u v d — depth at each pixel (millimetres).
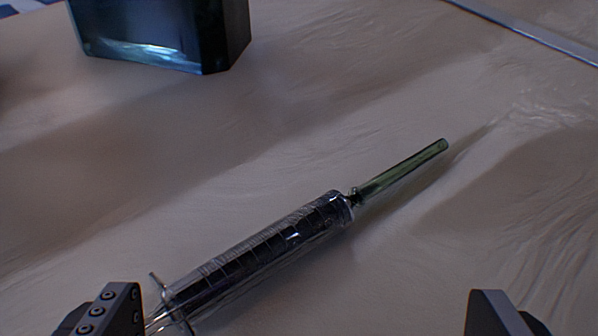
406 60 290
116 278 179
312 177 217
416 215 200
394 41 306
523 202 205
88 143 237
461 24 321
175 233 195
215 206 205
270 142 236
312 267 182
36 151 233
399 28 319
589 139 233
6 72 285
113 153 231
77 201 207
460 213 200
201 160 227
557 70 278
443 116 249
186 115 253
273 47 304
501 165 221
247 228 196
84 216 202
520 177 215
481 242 189
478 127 242
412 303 170
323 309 169
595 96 259
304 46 304
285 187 213
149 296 174
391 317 166
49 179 219
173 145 235
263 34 316
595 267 180
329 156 228
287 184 214
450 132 239
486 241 190
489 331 111
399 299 171
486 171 219
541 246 187
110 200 209
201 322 166
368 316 166
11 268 183
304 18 332
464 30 316
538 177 215
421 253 186
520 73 277
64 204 206
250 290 175
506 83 270
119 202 208
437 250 187
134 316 122
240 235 193
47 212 203
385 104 258
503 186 212
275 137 239
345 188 212
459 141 234
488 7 334
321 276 179
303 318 166
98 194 210
